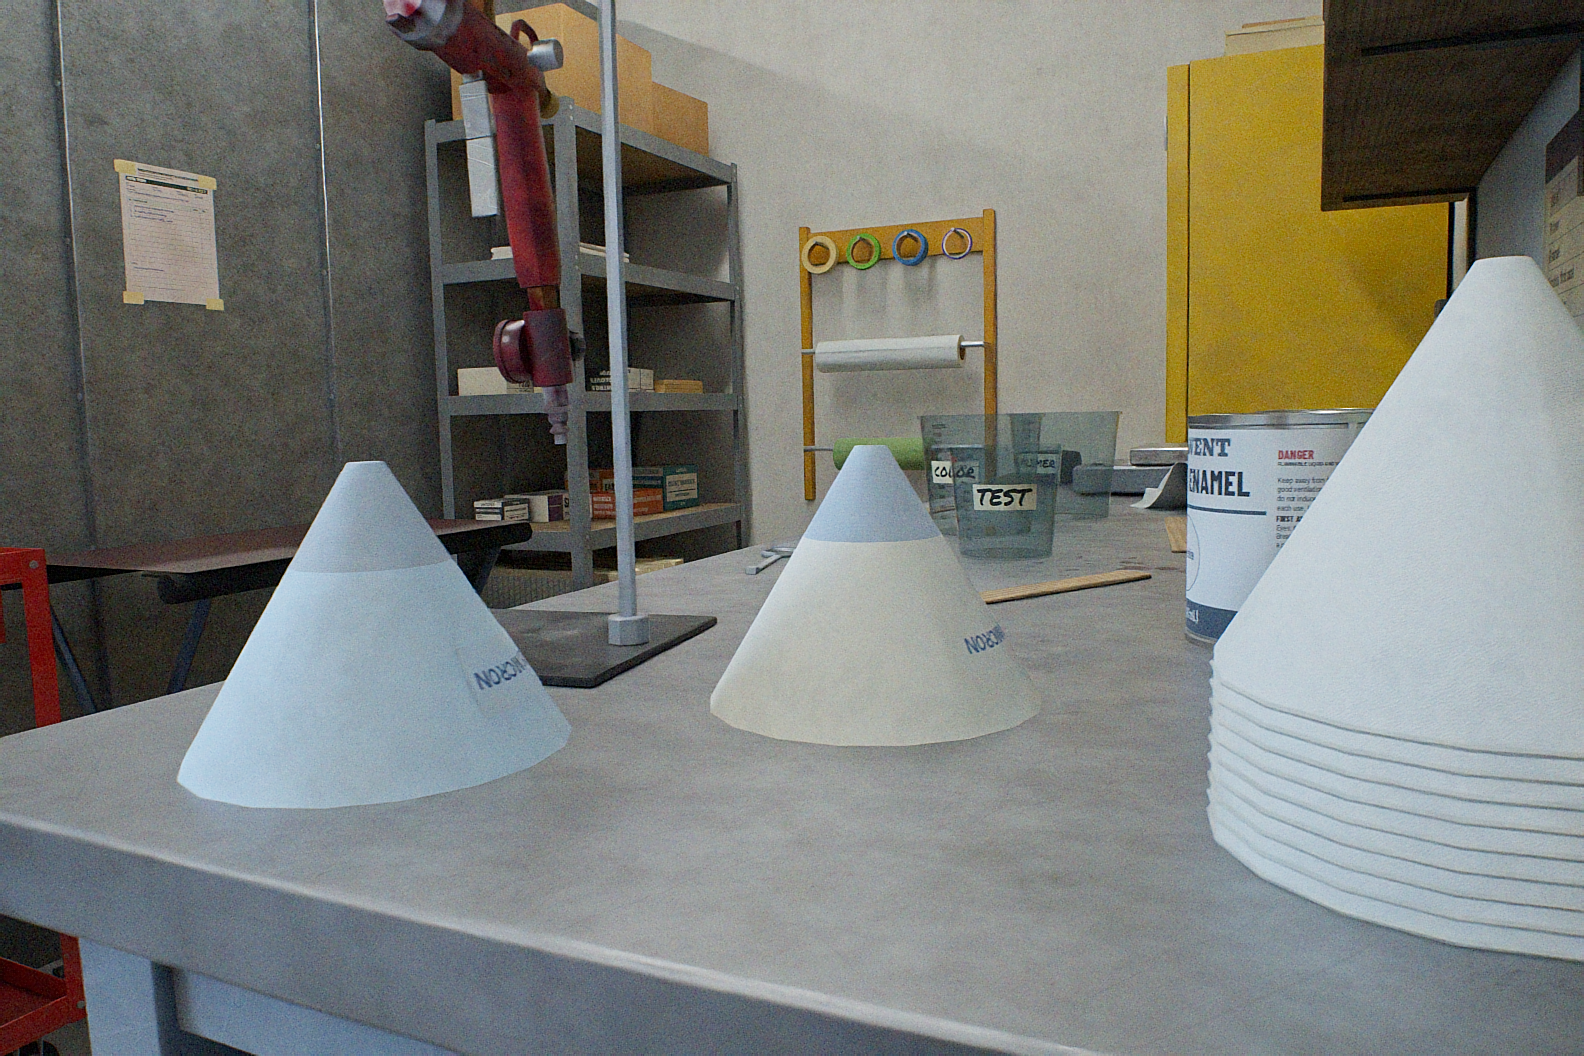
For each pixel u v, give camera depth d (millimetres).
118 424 2241
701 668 579
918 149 3386
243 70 2480
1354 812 278
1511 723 254
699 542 3855
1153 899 294
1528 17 880
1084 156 3184
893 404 3506
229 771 391
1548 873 254
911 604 464
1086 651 598
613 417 611
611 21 588
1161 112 3084
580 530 2871
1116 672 549
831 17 3457
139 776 416
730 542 3804
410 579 422
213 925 334
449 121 2917
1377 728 272
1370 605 285
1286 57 1926
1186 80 2000
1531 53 973
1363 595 289
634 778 404
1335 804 282
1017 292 3306
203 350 2413
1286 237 1958
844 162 3490
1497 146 1335
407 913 299
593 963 273
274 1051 416
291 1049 411
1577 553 265
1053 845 333
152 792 397
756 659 480
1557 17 879
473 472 3213
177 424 2362
